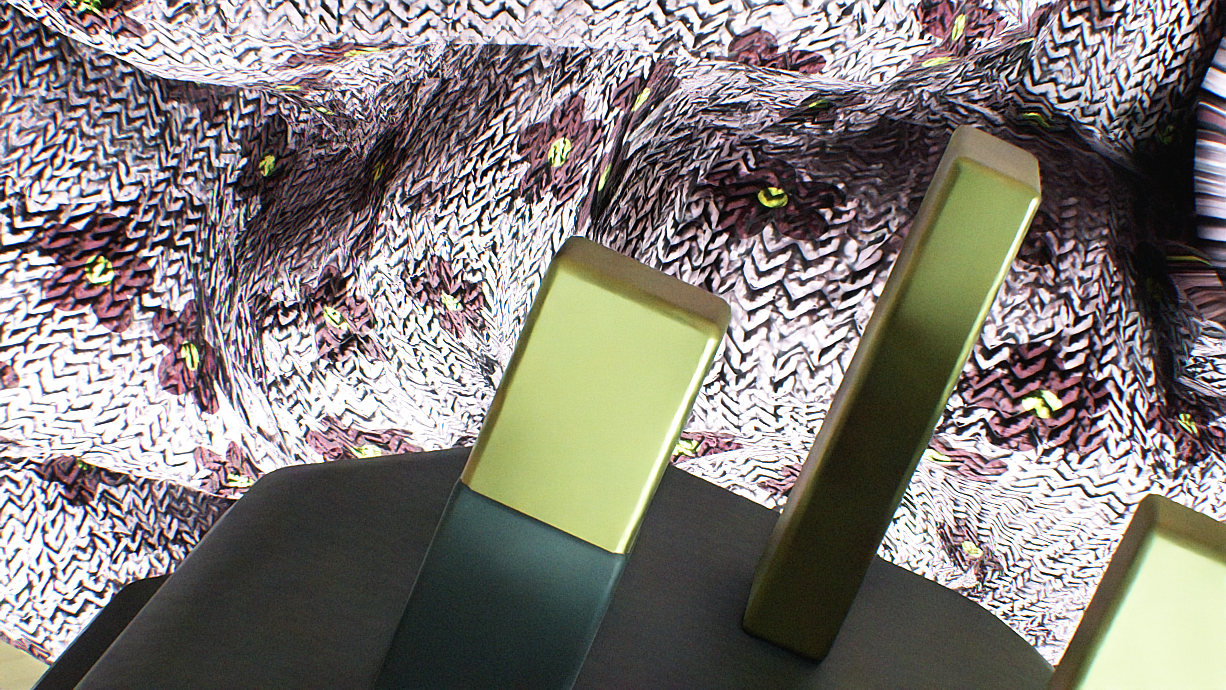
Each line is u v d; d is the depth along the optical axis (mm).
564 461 90
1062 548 174
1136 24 169
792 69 161
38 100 189
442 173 173
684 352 88
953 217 106
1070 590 179
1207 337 162
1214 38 168
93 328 189
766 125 170
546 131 167
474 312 176
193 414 192
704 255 165
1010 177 106
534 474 90
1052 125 177
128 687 87
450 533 91
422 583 92
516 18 162
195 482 196
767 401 166
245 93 195
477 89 172
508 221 170
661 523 121
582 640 91
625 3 159
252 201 195
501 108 169
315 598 99
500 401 90
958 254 107
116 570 206
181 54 169
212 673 90
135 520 207
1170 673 89
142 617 93
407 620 92
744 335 164
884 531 110
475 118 171
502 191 169
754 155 168
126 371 189
